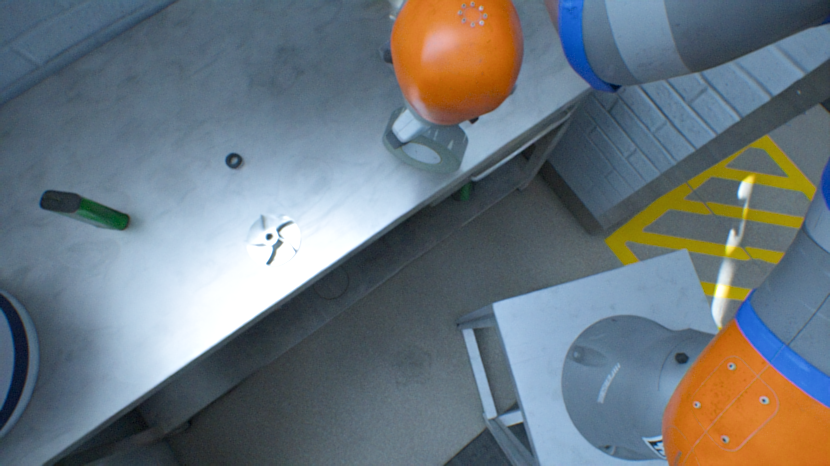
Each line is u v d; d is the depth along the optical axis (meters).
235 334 0.790
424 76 0.367
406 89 0.407
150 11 0.914
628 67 0.292
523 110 0.867
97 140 0.850
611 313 0.752
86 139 0.850
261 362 1.454
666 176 1.136
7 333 0.709
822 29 0.638
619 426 0.594
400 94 0.873
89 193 0.826
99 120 0.859
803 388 0.281
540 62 0.891
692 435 0.350
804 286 0.287
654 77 0.301
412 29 0.368
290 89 0.875
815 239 0.280
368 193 0.828
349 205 0.823
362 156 0.844
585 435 0.694
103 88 0.875
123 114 0.862
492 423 1.388
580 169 1.489
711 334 0.682
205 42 0.898
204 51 0.893
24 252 0.800
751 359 0.314
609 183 1.389
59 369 0.755
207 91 0.873
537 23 0.911
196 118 0.861
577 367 0.693
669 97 0.973
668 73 0.292
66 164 0.839
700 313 0.753
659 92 0.989
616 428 0.605
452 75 0.360
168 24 0.908
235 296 0.785
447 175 0.837
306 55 0.892
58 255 0.800
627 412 0.561
